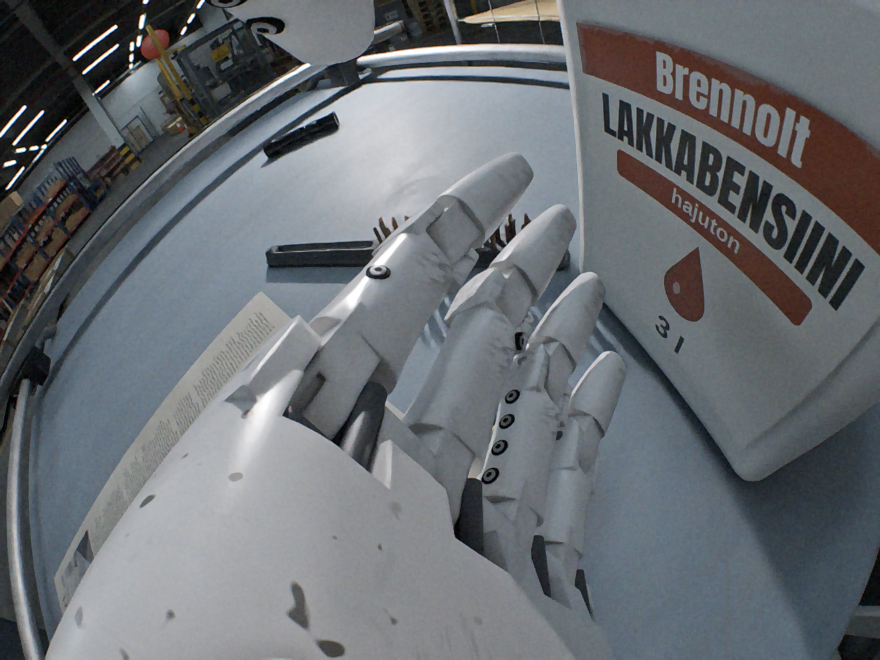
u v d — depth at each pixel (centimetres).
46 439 31.0
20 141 678.6
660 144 9.2
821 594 7.2
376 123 45.7
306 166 43.6
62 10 252.3
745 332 9.2
